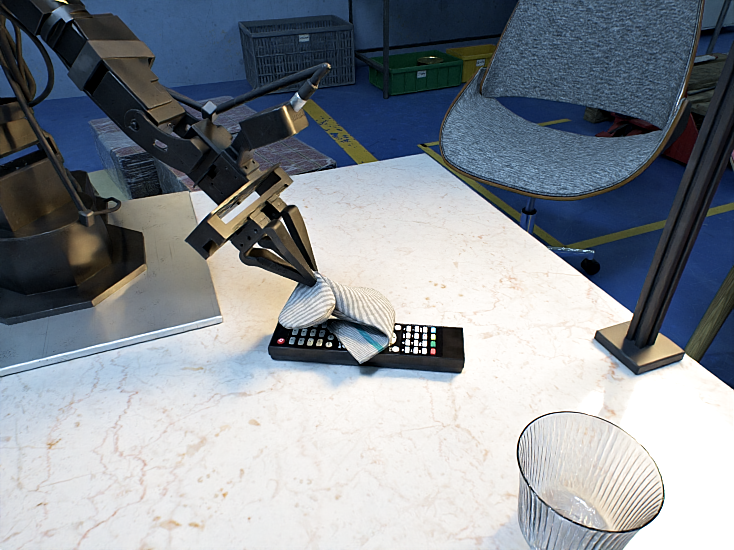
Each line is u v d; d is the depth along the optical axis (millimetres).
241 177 483
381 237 755
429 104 3759
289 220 519
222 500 424
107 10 3792
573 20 1705
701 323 1373
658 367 535
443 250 724
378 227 779
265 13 4175
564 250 1924
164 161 482
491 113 1817
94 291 626
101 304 620
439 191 874
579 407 496
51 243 602
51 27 454
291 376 533
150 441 472
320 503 420
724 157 431
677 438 467
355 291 549
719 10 5079
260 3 4126
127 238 726
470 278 669
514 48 1814
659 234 2242
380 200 851
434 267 690
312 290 531
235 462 452
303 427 481
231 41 4187
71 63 475
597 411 492
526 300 630
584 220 2352
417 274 678
